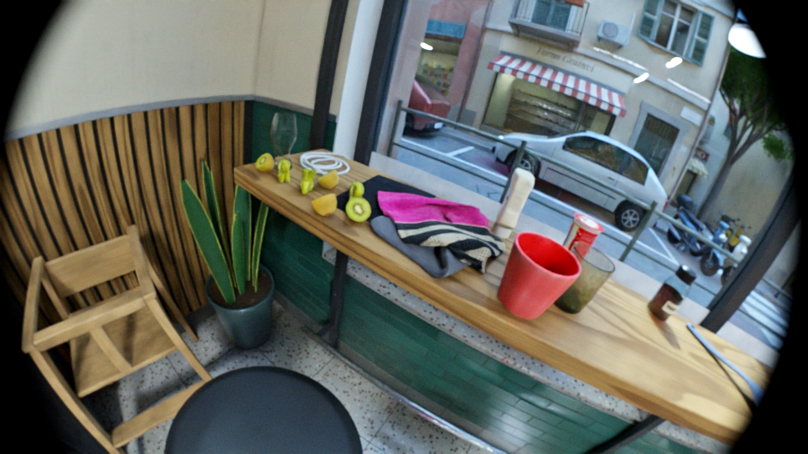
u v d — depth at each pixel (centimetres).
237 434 32.8
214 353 110.1
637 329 37.5
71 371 56.9
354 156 99.3
